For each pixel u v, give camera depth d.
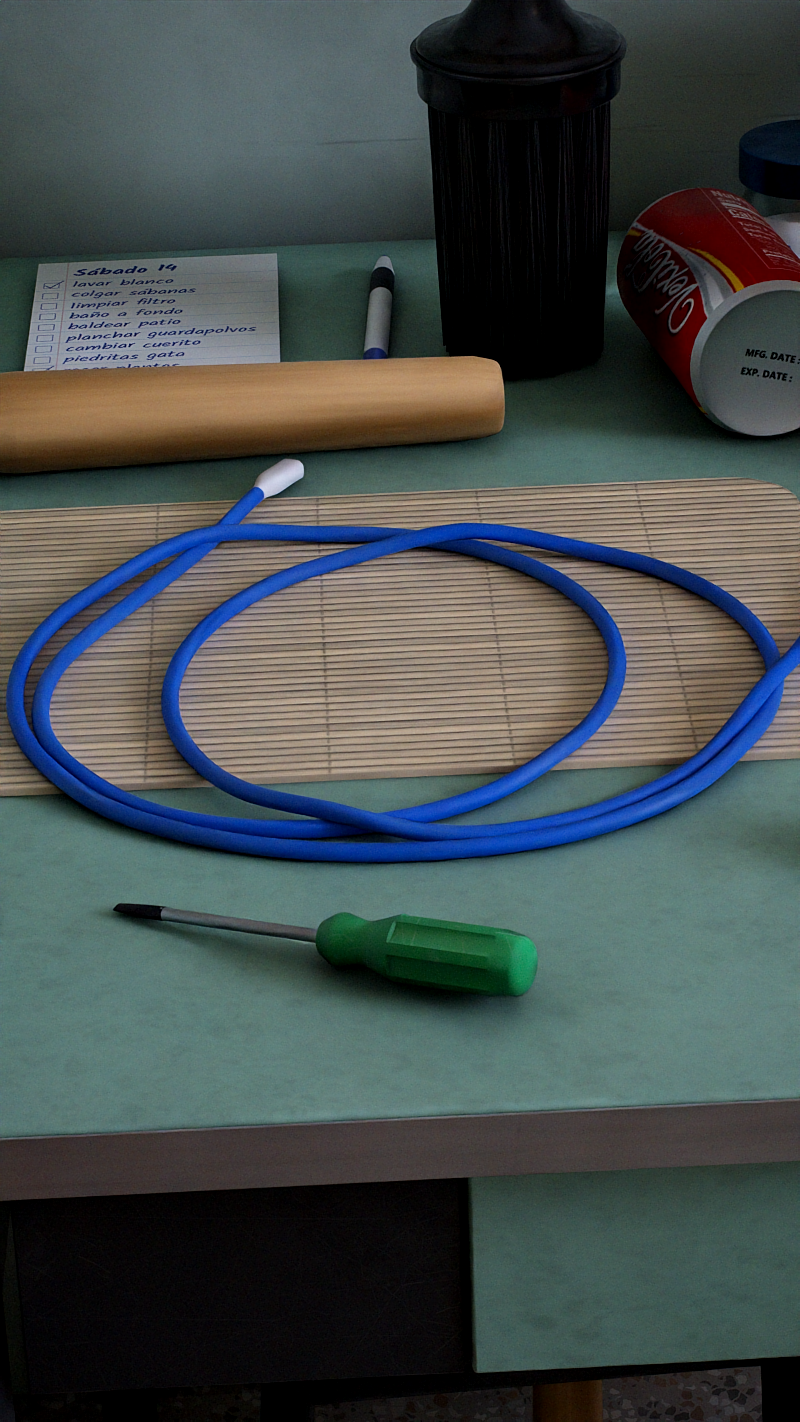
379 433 1.385
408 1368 1.083
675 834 1.126
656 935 1.074
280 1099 1.003
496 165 1.410
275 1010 1.044
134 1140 0.996
